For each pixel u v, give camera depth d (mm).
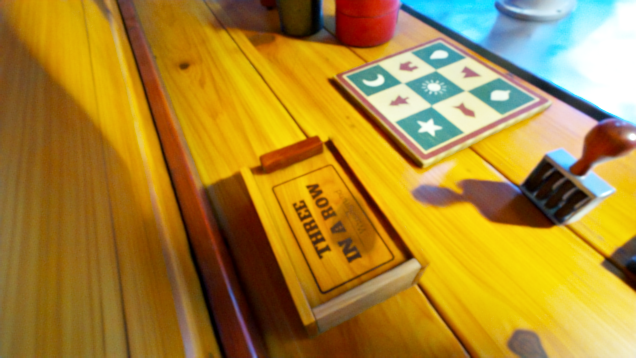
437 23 541
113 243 115
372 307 238
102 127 162
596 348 213
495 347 216
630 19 499
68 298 79
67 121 125
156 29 551
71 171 110
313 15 481
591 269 245
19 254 70
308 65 449
